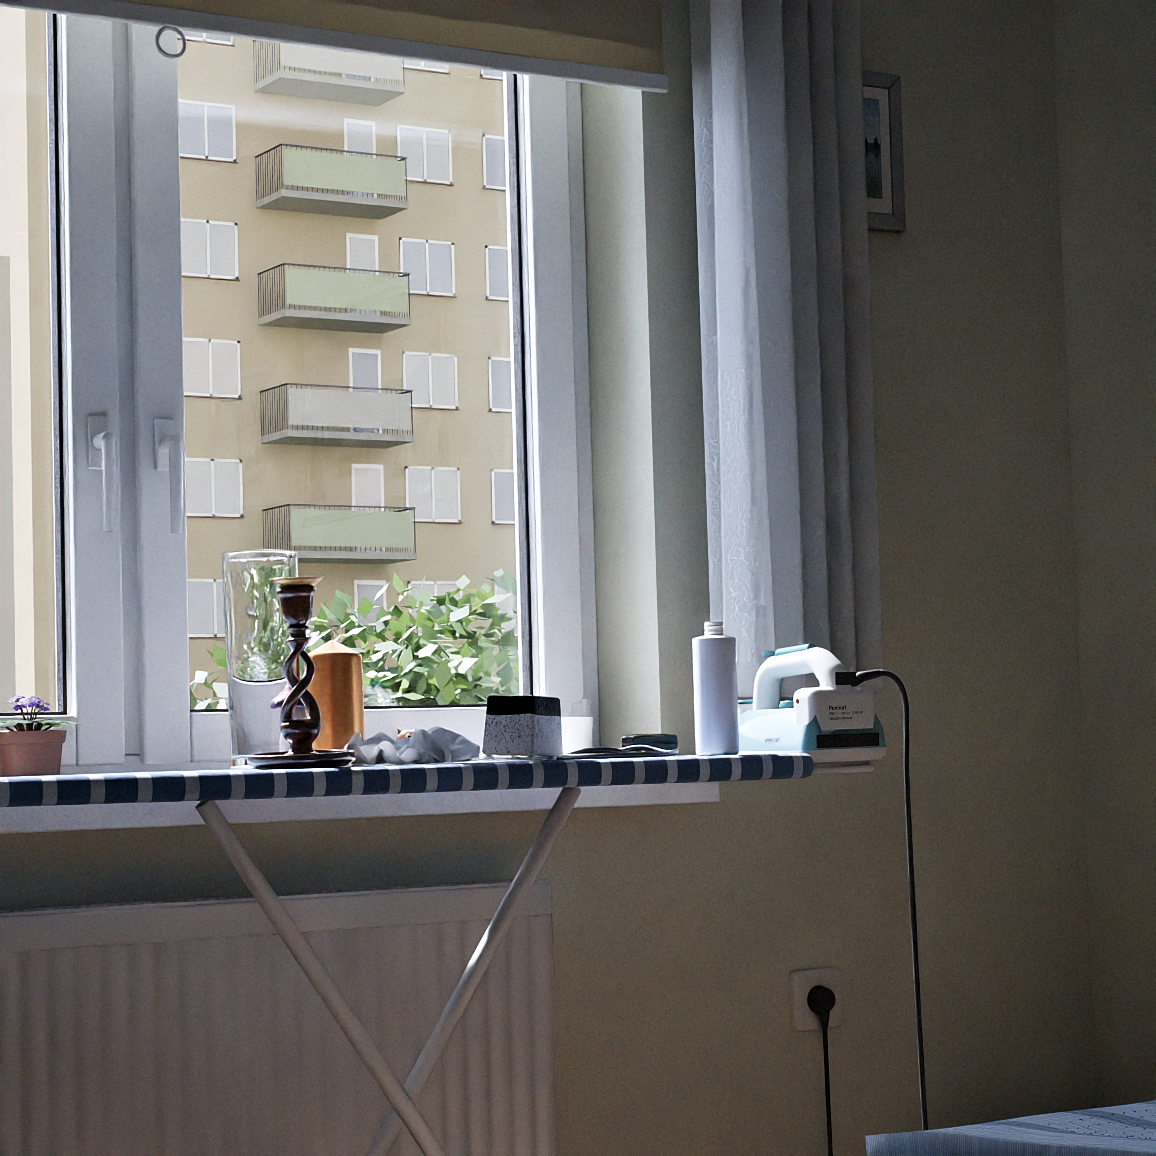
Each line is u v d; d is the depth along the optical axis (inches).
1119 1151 76.31
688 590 144.10
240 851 111.31
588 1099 138.35
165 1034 121.80
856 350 151.60
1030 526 157.76
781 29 138.50
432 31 137.21
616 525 146.61
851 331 142.87
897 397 152.98
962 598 154.52
